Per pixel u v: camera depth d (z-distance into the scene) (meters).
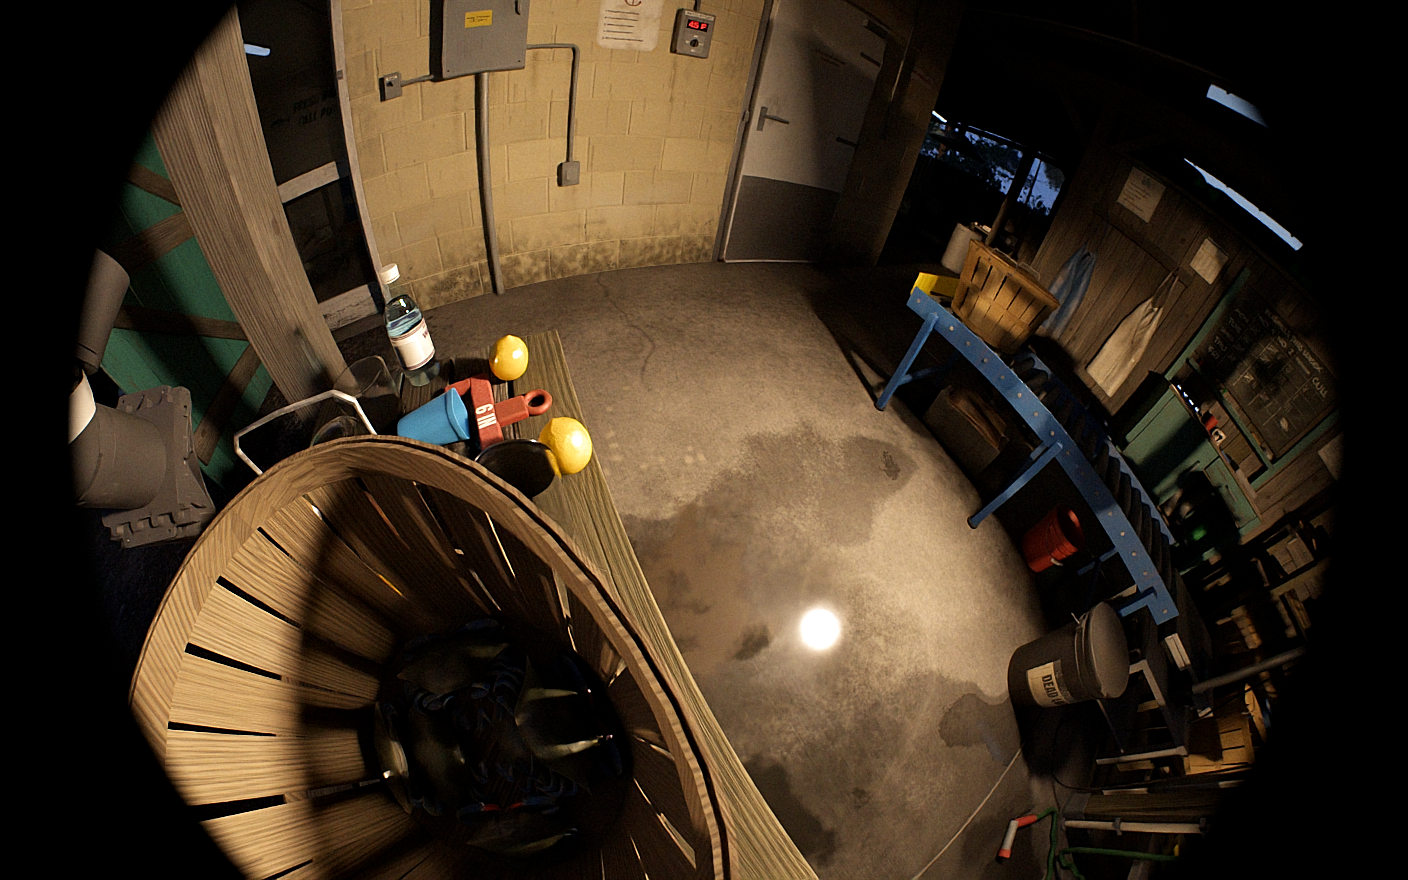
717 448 1.221
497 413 0.449
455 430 0.394
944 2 0.892
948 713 0.689
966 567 1.037
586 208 1.601
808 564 0.991
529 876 0.118
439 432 0.383
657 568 0.917
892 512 1.156
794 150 1.736
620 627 0.120
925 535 1.109
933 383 1.741
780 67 1.253
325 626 0.154
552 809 0.169
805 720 0.691
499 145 1.117
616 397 1.298
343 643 0.170
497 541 0.190
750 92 1.382
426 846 0.102
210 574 0.062
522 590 0.228
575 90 1.053
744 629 0.842
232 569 0.081
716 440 1.243
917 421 1.511
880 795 0.537
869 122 1.726
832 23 1.044
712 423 1.291
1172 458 0.962
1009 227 4.866
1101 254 1.369
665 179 1.659
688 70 1.184
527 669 0.235
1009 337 1.001
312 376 0.450
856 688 0.754
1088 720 0.563
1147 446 1.146
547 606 0.221
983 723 0.651
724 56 1.162
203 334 0.432
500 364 0.467
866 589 0.956
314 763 0.081
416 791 0.136
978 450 1.290
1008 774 0.509
